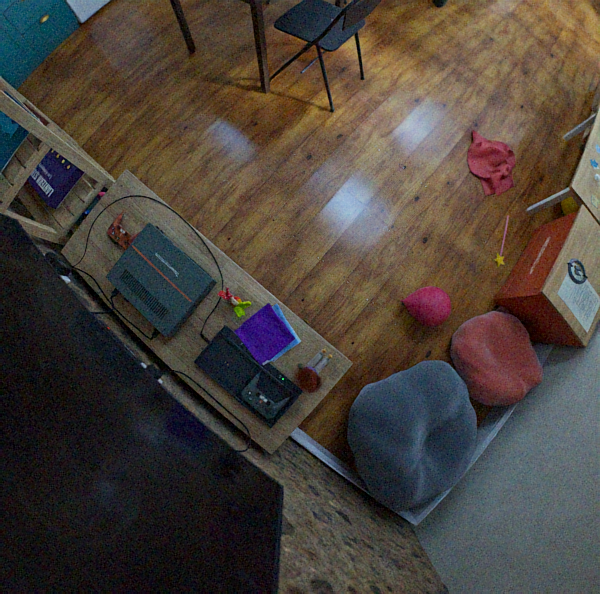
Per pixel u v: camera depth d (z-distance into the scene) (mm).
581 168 1224
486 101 1727
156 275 1017
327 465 1491
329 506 1063
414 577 877
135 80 1740
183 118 1714
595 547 537
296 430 1535
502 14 1804
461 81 1737
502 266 1653
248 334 1067
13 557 148
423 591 803
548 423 1162
